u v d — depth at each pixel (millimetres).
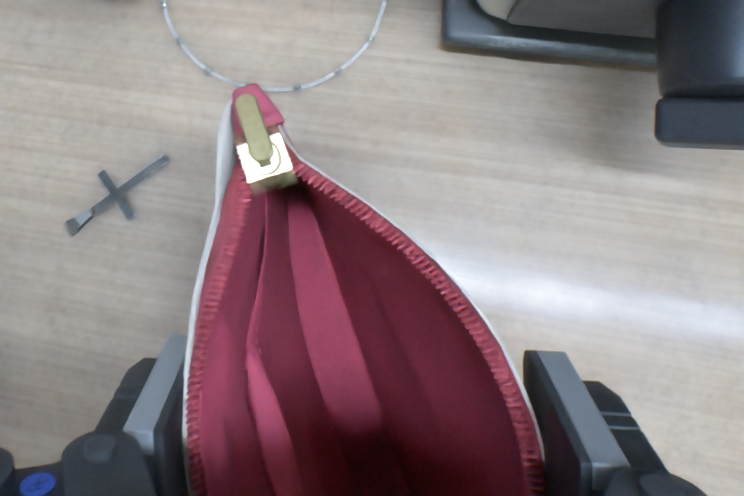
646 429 208
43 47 268
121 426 132
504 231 227
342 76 246
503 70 237
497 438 147
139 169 251
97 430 123
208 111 252
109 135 256
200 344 138
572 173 227
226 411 146
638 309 215
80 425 236
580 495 111
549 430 128
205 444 137
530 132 232
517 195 228
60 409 238
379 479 214
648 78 229
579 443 115
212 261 143
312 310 227
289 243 234
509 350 219
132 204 249
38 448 237
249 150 145
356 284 206
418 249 143
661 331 213
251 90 154
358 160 239
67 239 250
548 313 219
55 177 256
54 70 265
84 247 249
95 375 238
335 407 220
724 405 206
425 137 237
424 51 243
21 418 240
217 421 141
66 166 256
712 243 216
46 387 240
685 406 208
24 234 253
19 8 273
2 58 270
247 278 162
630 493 102
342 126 242
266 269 185
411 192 234
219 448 139
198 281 142
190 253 242
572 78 233
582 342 216
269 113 151
